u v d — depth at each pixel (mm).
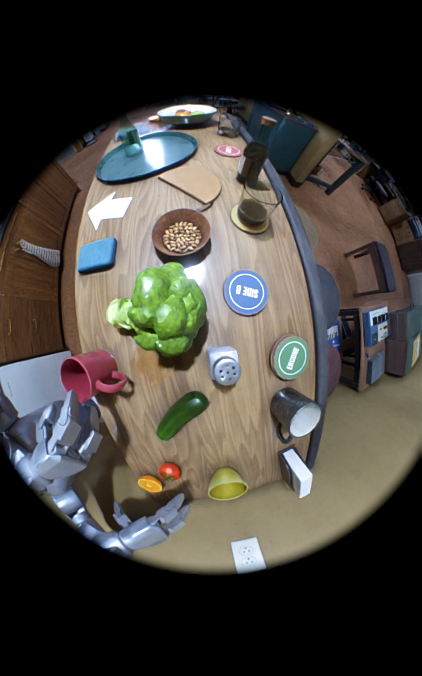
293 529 152
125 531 88
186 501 323
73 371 217
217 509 286
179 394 301
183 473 316
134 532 90
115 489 331
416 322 475
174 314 162
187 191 261
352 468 262
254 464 334
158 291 152
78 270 241
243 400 315
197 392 266
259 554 99
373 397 548
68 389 190
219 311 298
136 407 294
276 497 290
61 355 932
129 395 291
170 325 163
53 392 743
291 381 324
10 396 325
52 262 782
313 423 246
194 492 326
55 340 903
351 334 1256
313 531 118
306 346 302
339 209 1286
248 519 231
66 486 131
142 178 253
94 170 909
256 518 229
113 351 282
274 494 304
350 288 1348
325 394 327
